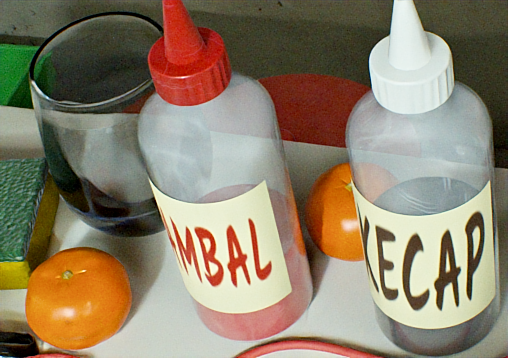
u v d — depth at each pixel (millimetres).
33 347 605
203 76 489
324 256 622
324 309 599
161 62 495
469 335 553
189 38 486
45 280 595
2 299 640
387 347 577
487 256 526
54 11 1773
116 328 598
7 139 727
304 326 594
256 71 1722
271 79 1447
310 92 1413
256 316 573
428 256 509
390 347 576
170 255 641
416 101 467
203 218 524
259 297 564
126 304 599
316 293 606
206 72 488
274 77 1449
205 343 597
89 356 604
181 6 479
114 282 594
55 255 609
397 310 544
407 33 457
